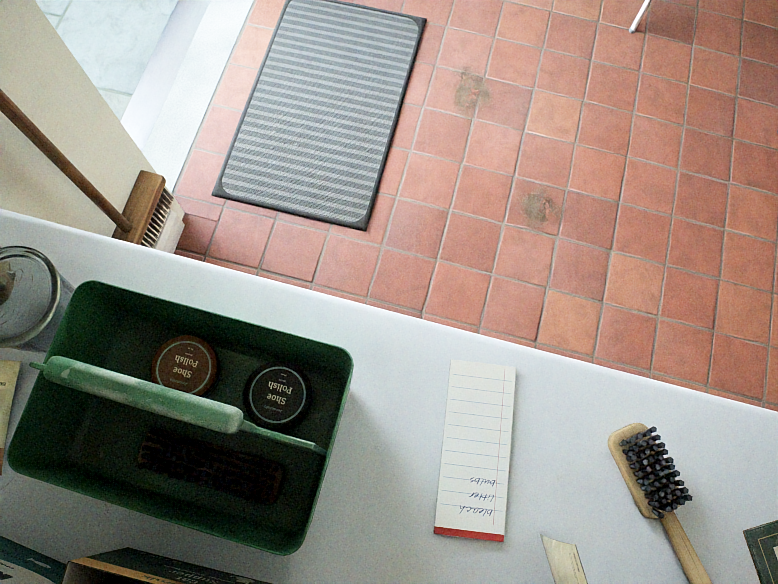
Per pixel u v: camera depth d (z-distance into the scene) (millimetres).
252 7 1989
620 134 1852
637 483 667
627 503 674
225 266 1719
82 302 646
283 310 738
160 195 1465
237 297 743
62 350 630
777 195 1797
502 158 1824
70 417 669
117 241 766
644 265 1726
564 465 686
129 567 562
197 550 657
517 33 1961
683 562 645
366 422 699
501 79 1907
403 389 711
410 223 1761
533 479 681
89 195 1223
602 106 1883
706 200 1787
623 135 1851
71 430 676
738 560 656
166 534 662
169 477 644
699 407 706
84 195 1261
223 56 1928
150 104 1869
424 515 670
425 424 699
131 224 1412
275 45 1934
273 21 1970
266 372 687
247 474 664
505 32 1962
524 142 1842
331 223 1757
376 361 720
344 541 661
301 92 1882
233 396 704
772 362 1645
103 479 657
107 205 1284
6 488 674
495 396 703
